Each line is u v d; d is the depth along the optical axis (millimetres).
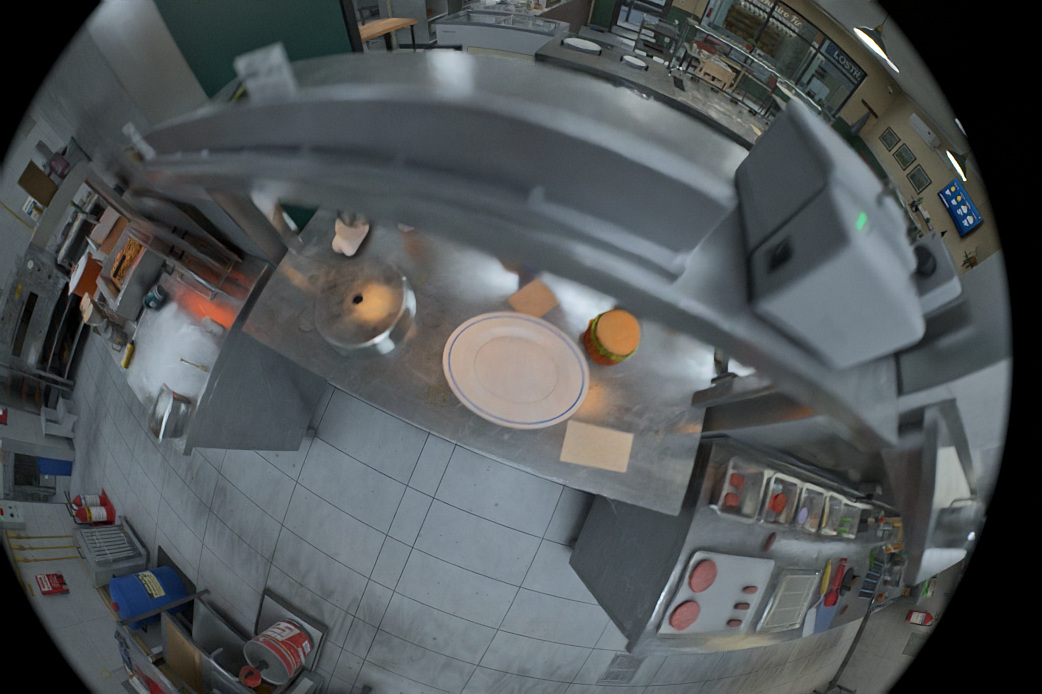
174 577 1036
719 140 245
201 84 301
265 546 1271
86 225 1388
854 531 500
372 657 1105
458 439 647
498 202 173
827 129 101
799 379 171
